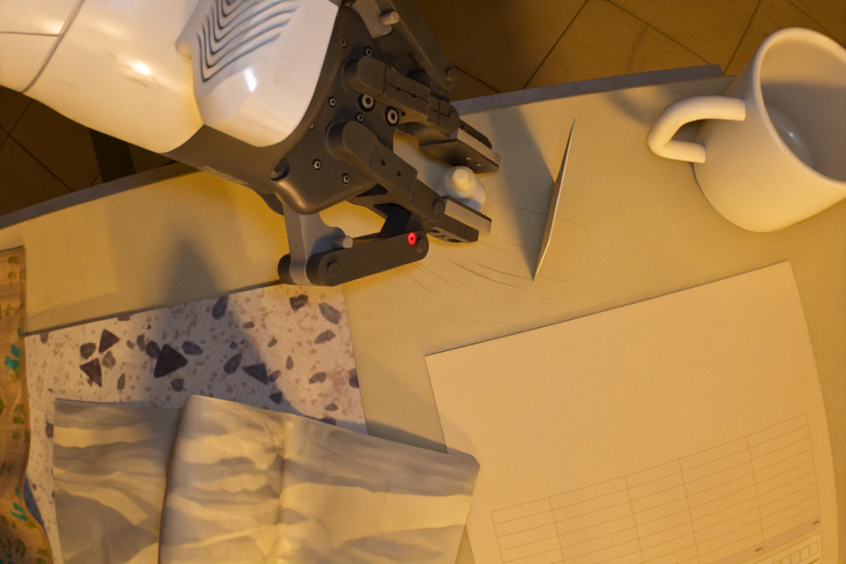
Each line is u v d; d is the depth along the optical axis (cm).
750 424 31.1
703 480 30.8
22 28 13.0
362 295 33.6
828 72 26.5
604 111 34.4
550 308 32.8
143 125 17.2
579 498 31.1
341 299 33.4
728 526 30.2
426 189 26.4
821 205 26.2
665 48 112.9
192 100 16.9
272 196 22.7
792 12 113.0
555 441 31.7
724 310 32.1
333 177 22.8
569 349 32.4
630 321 32.4
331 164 22.7
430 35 26.3
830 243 32.3
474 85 113.8
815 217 32.6
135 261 34.7
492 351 32.6
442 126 27.1
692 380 31.7
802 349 31.5
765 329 31.8
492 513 31.3
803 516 29.9
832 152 29.4
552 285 33.0
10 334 34.2
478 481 31.6
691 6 114.2
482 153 29.4
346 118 23.1
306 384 32.8
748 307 32.1
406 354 32.9
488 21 115.9
